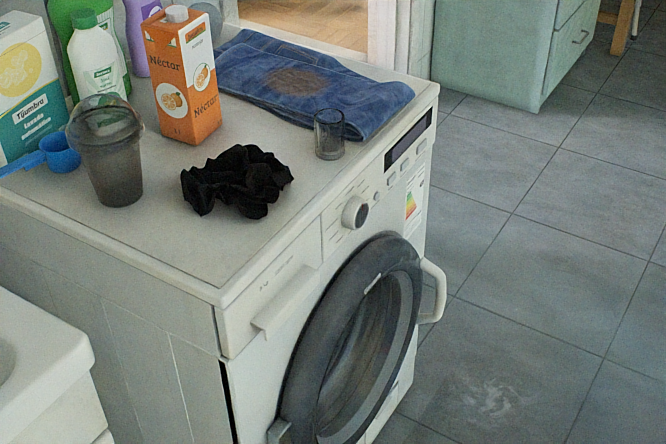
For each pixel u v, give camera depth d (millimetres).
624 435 1764
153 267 991
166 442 1309
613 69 3037
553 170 2538
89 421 953
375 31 2916
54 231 1088
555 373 1903
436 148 2646
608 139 2668
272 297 1057
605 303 2079
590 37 3031
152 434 1323
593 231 2303
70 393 903
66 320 1246
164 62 1111
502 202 2416
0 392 801
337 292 1207
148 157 1170
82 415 937
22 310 890
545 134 2699
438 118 2790
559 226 2323
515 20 2638
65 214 1069
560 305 2076
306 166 1144
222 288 957
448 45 2839
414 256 1398
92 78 1147
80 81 1149
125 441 1416
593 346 1966
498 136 2695
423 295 2114
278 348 1141
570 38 2756
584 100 2864
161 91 1151
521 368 1916
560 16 2549
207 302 969
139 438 1365
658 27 3300
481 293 2116
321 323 1189
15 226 1150
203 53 1129
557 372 1905
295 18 3433
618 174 2515
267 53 1376
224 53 1362
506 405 1833
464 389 1871
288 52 1374
